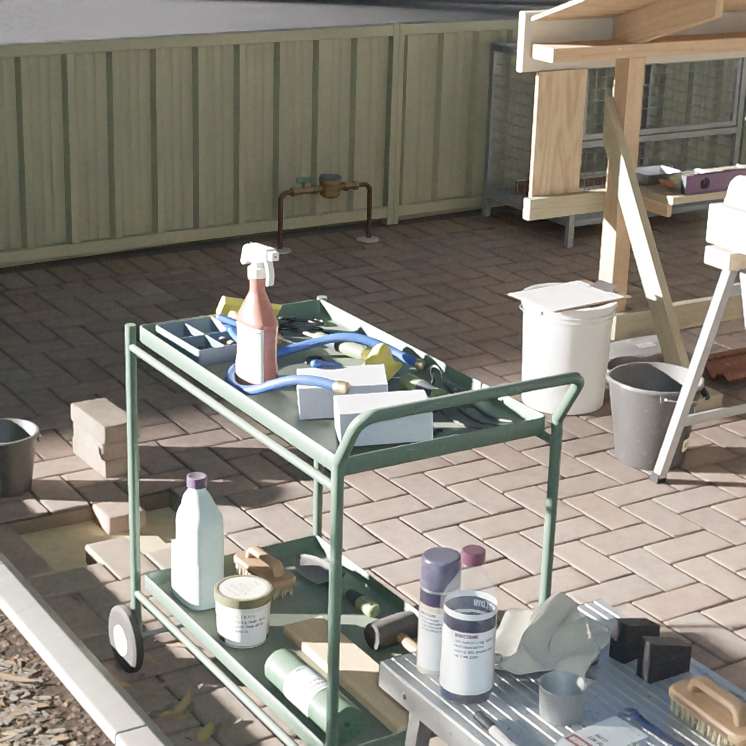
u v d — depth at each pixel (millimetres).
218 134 6888
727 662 3710
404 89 7289
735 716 2407
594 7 5118
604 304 5130
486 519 4411
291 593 3522
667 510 4502
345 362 3260
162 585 3547
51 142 6501
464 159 7597
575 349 5099
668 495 4601
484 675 2518
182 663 3633
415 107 7369
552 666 2637
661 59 5536
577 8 5089
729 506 4541
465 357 5697
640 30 5270
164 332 3308
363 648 3309
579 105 5393
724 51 5519
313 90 7062
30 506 4405
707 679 2481
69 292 6298
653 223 7628
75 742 3232
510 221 7577
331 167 7227
